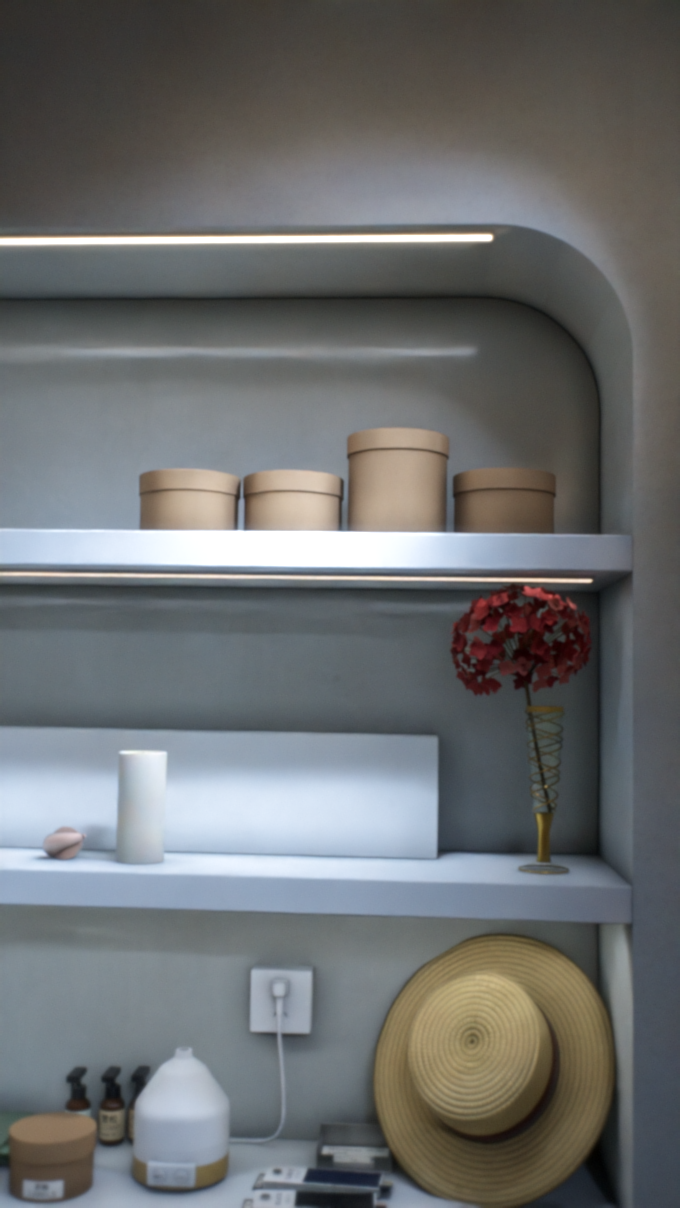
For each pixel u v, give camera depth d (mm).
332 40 1512
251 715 1728
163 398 1772
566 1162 1463
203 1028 1700
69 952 1721
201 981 1705
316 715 1722
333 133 1503
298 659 1730
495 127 1489
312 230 1513
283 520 1532
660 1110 1388
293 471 1534
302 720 1723
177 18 1529
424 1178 1514
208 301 1779
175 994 1706
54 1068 1710
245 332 1771
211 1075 1562
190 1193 1495
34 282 1727
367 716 1717
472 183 1486
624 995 1456
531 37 1495
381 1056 1629
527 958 1634
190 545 1474
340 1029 1687
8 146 1531
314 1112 1680
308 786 1618
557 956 1620
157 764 1524
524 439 1731
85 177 1521
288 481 1533
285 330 1767
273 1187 1507
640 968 1402
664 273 1461
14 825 1642
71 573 1526
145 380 1776
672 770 1416
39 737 1649
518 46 1495
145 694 1741
